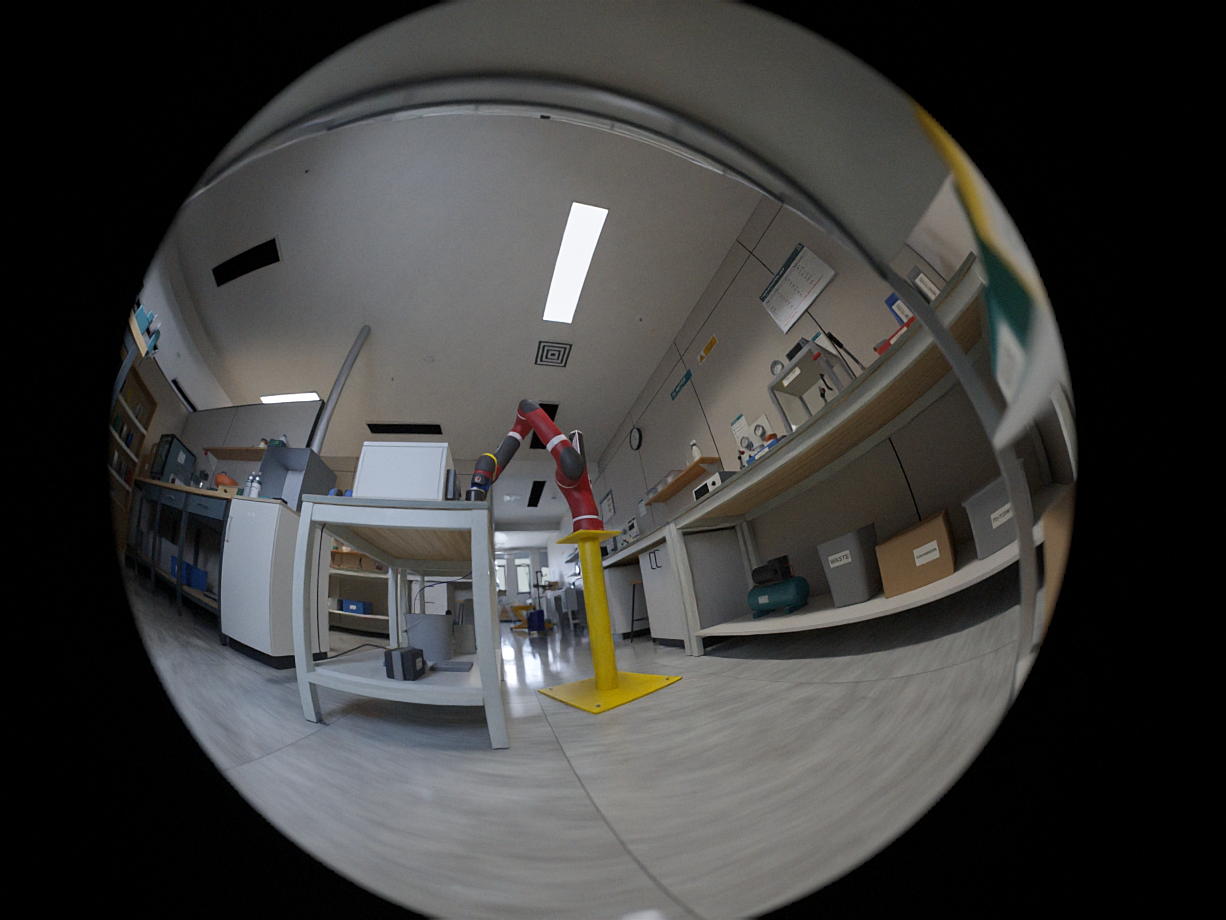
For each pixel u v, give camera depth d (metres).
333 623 2.826
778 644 1.174
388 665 0.639
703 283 2.406
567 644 2.900
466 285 2.155
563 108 0.240
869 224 0.195
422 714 0.732
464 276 2.071
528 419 1.484
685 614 1.634
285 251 1.118
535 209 1.665
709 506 1.512
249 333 1.529
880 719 0.232
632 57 0.074
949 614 0.375
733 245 2.000
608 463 4.953
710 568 1.903
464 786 0.333
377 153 0.856
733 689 0.803
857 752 0.188
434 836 0.139
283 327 1.747
